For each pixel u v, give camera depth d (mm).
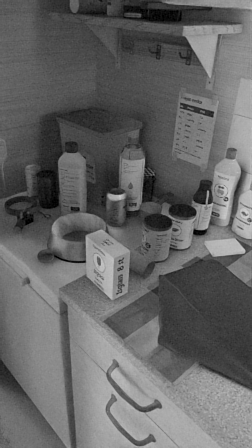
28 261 1003
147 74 1211
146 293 839
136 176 1130
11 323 1298
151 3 845
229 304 817
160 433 769
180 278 885
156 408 722
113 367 790
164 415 728
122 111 1362
